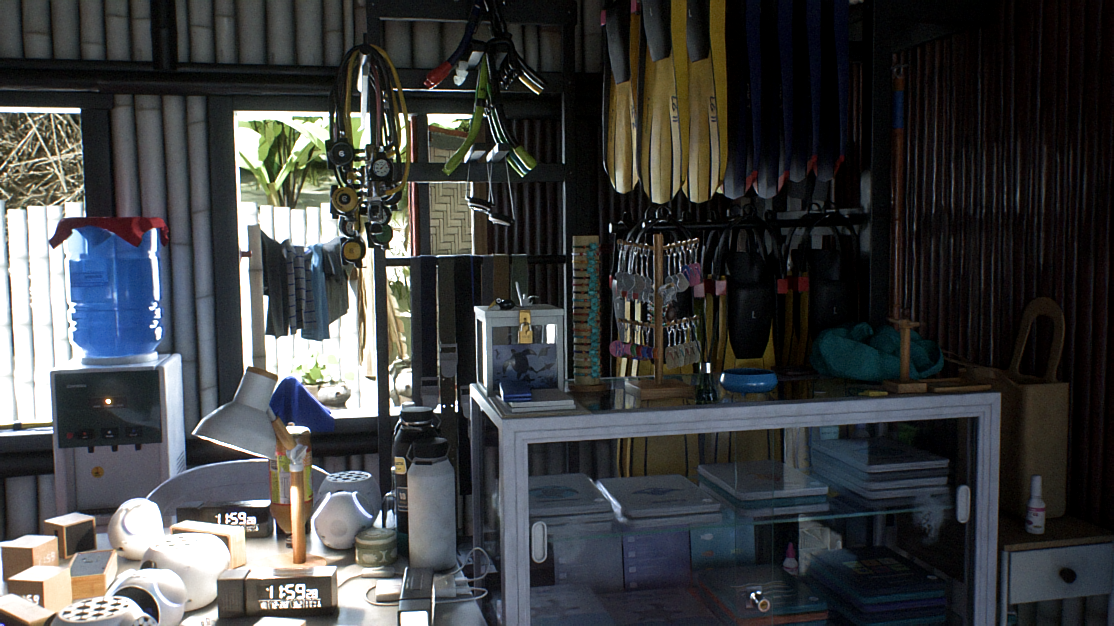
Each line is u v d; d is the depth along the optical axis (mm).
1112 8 2031
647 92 2388
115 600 1430
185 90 3209
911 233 2776
